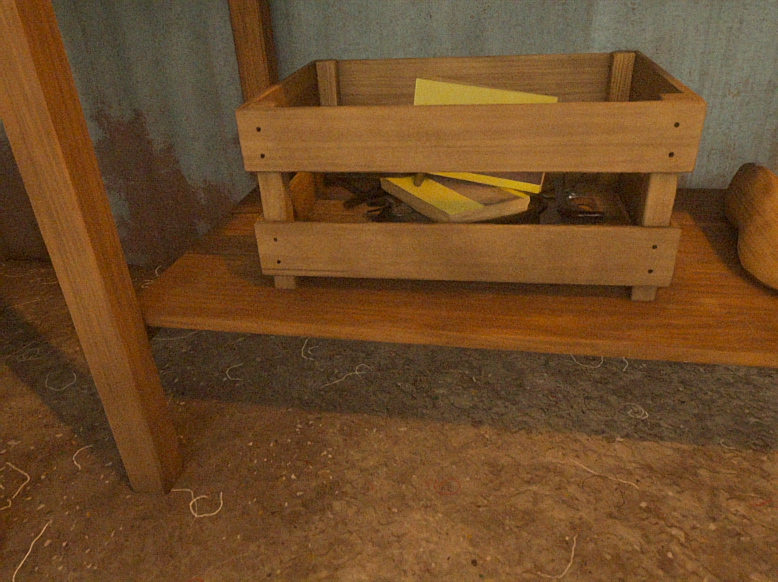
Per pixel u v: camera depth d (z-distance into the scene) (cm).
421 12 93.4
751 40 86.6
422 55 96.4
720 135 93.8
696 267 68.1
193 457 77.1
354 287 67.9
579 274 60.7
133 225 121.9
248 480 73.2
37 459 78.1
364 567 62.1
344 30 96.3
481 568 61.3
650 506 66.9
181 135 110.4
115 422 66.7
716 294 62.7
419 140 56.6
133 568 63.3
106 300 58.7
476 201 68.9
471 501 68.7
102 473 75.4
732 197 74.5
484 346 59.0
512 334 58.2
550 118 53.9
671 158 53.9
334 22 96.0
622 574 59.9
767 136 92.9
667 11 87.3
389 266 63.6
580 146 54.6
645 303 61.9
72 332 105.0
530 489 69.8
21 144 51.7
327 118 57.0
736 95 90.4
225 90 105.0
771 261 63.1
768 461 71.7
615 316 60.1
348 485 71.7
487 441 76.9
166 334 102.9
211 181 114.6
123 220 122.6
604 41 90.5
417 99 71.7
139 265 126.9
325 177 87.6
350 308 64.0
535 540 63.8
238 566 62.9
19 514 70.4
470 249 61.2
